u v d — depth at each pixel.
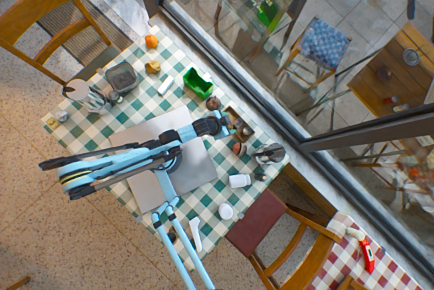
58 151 1.592
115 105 0.953
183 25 1.235
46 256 1.499
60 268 1.501
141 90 0.976
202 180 0.943
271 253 1.700
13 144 1.559
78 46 1.700
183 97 0.997
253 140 1.015
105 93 0.953
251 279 1.657
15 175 1.536
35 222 1.516
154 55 1.003
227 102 1.021
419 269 1.292
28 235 1.501
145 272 1.567
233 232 1.237
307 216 1.379
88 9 1.746
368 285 1.000
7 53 1.631
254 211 1.267
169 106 0.983
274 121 1.247
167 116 0.958
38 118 1.602
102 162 0.553
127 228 1.588
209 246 0.930
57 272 1.496
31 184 1.542
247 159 0.999
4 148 1.548
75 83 0.760
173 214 0.584
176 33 1.288
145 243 1.591
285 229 1.738
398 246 1.267
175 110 0.966
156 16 1.285
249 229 1.250
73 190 0.466
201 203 0.948
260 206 1.275
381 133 0.698
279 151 0.826
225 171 0.979
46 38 1.681
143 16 1.803
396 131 0.647
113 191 0.908
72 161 0.505
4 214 1.498
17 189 1.527
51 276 1.488
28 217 1.514
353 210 1.295
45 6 0.934
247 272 1.659
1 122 1.567
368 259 0.990
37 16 0.939
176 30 1.291
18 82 1.615
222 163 0.982
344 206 1.290
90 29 1.728
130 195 0.915
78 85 0.760
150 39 0.957
